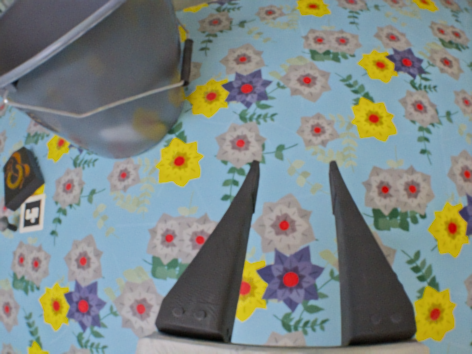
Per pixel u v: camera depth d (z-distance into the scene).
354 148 0.431
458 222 0.359
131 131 0.397
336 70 0.494
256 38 0.552
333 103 0.467
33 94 0.259
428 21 0.527
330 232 0.389
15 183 0.465
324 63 0.504
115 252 0.420
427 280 0.337
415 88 0.459
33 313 0.392
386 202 0.392
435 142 0.414
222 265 0.134
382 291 0.111
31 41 0.384
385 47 0.505
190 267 0.134
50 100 0.277
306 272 0.373
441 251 0.349
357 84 0.477
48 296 0.403
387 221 0.381
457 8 0.544
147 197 0.448
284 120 0.467
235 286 0.133
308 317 0.349
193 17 0.612
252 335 0.349
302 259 0.380
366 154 0.424
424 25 0.523
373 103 0.458
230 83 0.513
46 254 0.434
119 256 0.416
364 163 0.419
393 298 0.107
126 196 0.454
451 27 0.515
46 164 0.510
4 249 0.450
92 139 0.377
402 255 0.359
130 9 0.254
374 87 0.470
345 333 0.110
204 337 0.112
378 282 0.115
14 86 0.227
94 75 0.278
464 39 0.496
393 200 0.391
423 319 0.317
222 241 0.147
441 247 0.351
